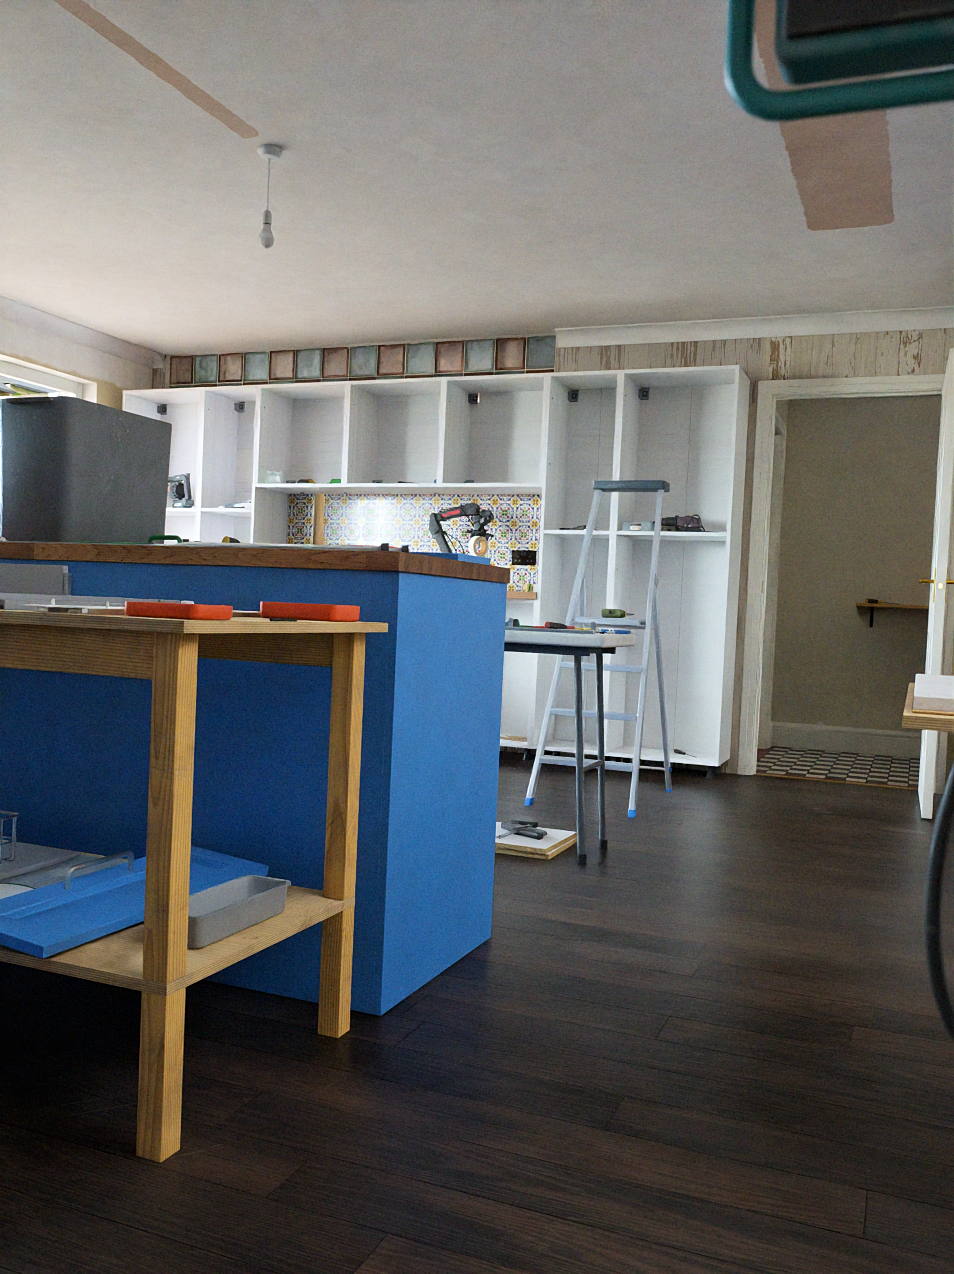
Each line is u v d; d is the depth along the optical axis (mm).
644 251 4718
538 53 3086
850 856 3857
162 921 1556
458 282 5288
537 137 3632
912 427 6865
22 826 2497
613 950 2653
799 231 4394
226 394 6708
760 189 3985
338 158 3877
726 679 5571
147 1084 1571
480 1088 1856
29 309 6118
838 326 5569
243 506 6638
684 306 5523
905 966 2630
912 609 6882
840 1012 2298
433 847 2351
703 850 3847
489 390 6224
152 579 2348
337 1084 1846
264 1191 1502
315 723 2202
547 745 5873
